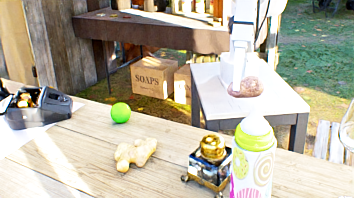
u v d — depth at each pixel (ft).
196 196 2.002
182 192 2.040
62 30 9.081
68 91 9.640
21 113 2.767
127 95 9.763
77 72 9.867
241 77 2.216
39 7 8.274
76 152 2.497
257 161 1.572
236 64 2.048
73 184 2.151
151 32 8.015
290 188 2.031
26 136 2.741
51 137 2.717
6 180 2.215
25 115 2.783
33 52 8.312
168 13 9.186
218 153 2.014
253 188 1.640
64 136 2.724
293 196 1.966
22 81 8.712
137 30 8.206
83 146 2.571
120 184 2.133
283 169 2.207
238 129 1.636
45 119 2.863
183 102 9.094
